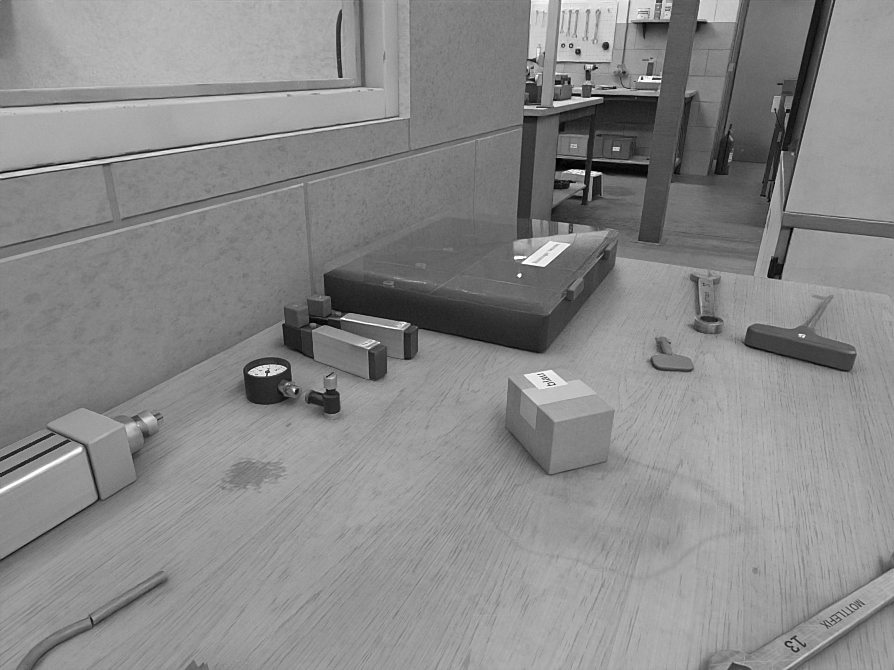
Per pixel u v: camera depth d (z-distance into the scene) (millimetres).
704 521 403
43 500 376
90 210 495
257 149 646
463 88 1049
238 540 382
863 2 1080
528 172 3956
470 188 1154
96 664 303
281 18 1282
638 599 344
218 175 606
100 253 510
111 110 511
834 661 310
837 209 1206
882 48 1091
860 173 1169
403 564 365
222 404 530
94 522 395
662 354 618
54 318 485
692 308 751
